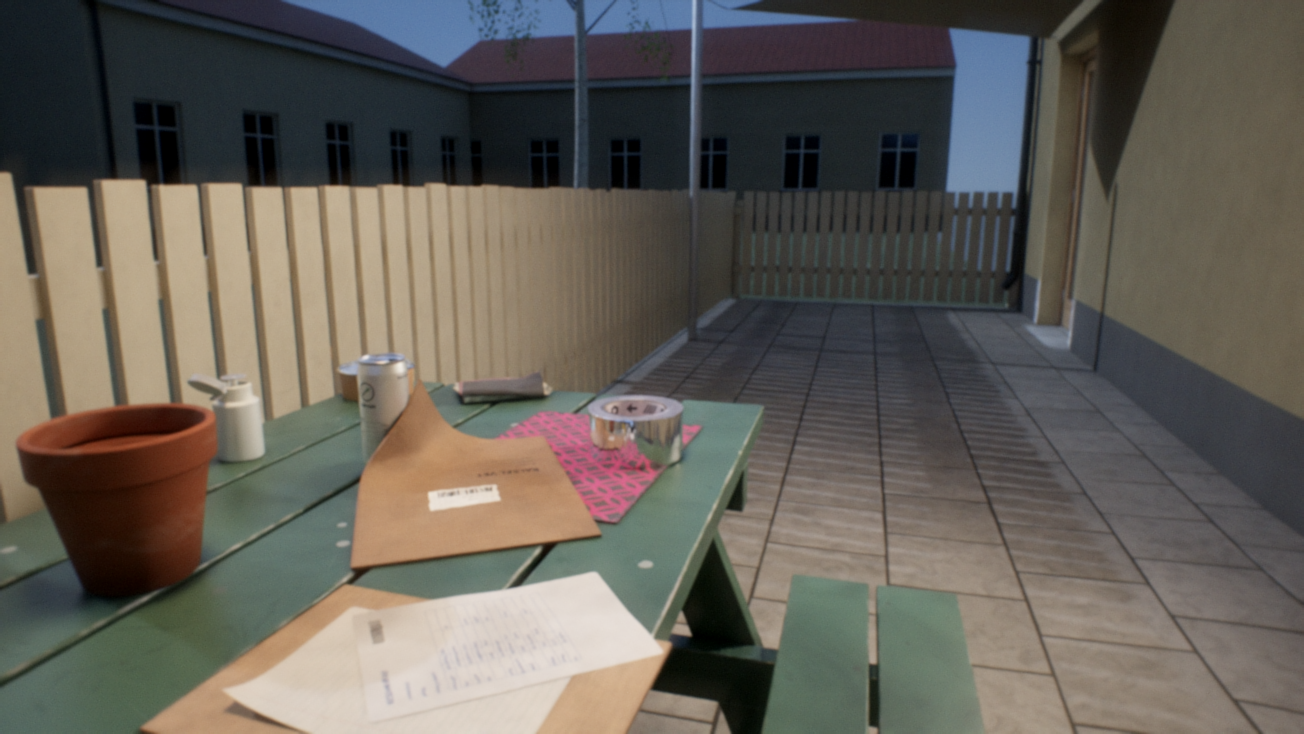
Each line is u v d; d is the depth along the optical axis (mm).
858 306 7660
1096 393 4327
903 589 1295
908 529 2574
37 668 571
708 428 1172
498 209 2869
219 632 623
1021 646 1900
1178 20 3746
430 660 582
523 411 1262
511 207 2974
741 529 2560
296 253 1863
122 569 664
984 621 2017
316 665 574
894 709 992
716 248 7238
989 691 1728
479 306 2768
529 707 530
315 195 1914
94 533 647
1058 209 6385
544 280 3323
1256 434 2803
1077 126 6173
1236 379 2984
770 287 8046
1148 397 3921
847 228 7735
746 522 2615
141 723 511
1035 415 3898
